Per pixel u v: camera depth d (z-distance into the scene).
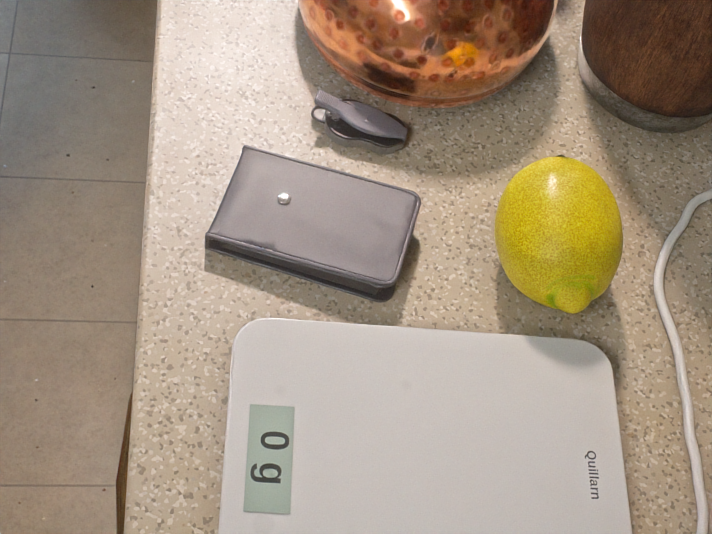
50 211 1.737
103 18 1.951
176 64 0.750
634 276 0.717
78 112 1.841
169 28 0.765
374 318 0.673
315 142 0.734
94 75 1.885
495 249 0.711
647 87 0.735
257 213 0.678
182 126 0.724
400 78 0.729
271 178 0.693
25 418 1.561
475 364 0.646
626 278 0.715
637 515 0.633
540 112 0.776
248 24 0.777
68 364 1.612
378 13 0.706
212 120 0.730
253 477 0.591
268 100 0.746
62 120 1.828
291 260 0.665
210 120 0.730
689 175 0.767
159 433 0.616
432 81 0.728
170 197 0.695
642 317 0.701
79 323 1.647
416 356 0.643
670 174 0.765
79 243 1.716
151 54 1.926
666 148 0.776
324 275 0.672
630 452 0.652
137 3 1.981
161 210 0.689
